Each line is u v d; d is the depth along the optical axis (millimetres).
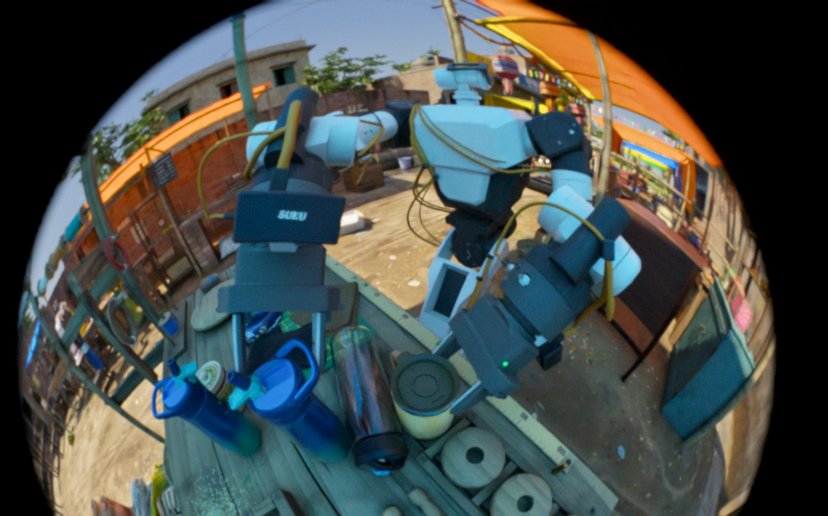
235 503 321
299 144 147
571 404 1146
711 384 492
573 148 252
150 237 2593
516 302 223
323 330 235
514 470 323
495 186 435
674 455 742
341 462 364
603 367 1239
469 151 379
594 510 248
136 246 2431
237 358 205
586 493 271
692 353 743
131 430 1292
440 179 495
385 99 3514
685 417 731
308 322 541
